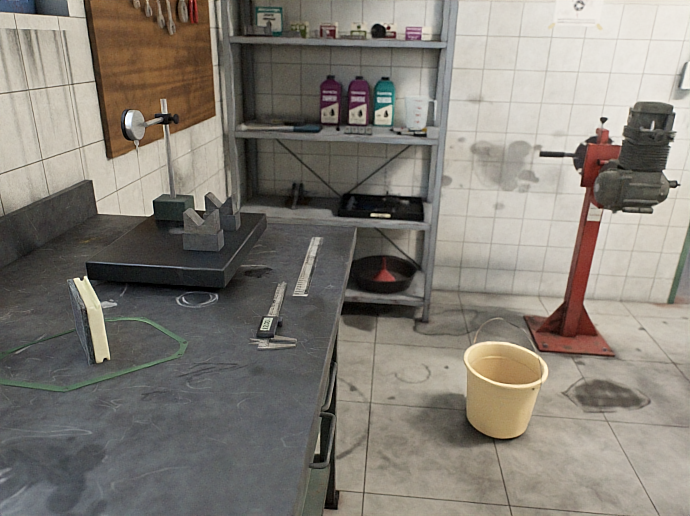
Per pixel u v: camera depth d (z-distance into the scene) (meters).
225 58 2.298
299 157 2.838
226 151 2.510
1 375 0.725
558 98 2.612
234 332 0.846
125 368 0.747
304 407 0.678
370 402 2.090
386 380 2.228
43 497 0.537
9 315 0.879
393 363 2.347
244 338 0.830
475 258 2.964
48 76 1.194
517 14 2.489
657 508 1.642
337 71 2.657
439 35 2.553
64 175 1.273
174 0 1.795
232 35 2.502
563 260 2.923
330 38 2.234
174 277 0.965
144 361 0.765
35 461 0.581
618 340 2.578
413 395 2.138
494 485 1.712
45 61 1.181
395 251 2.991
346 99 2.704
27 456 0.587
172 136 1.885
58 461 0.581
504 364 2.040
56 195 1.216
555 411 2.066
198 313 0.901
